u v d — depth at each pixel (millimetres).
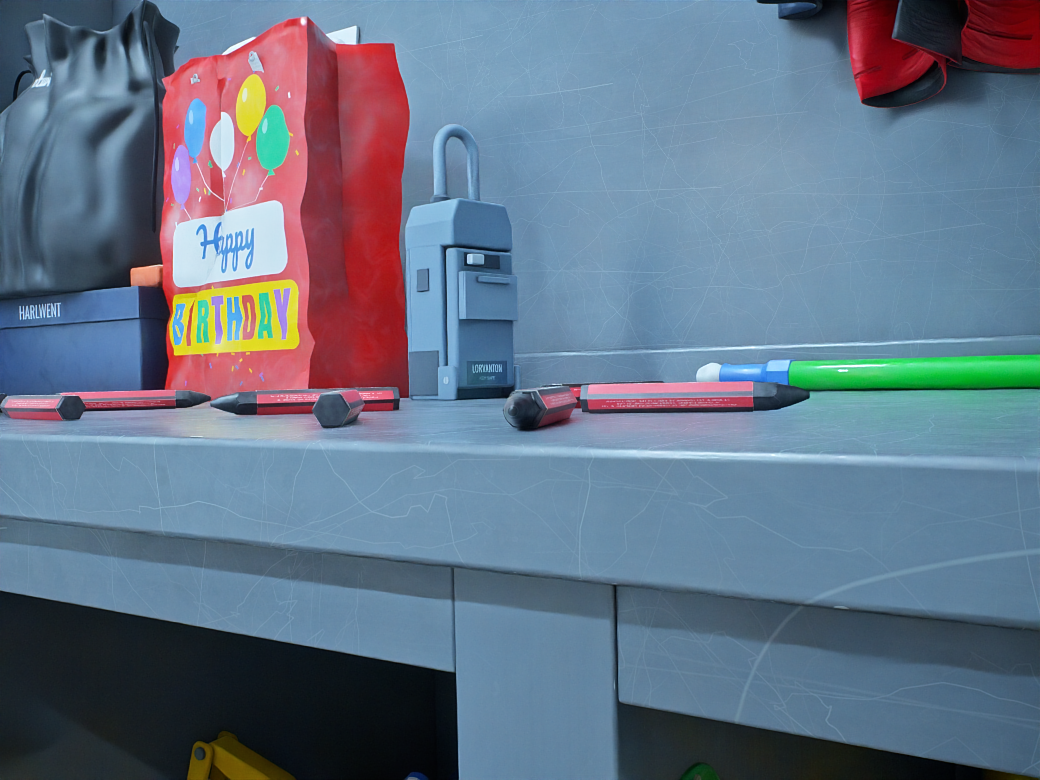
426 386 800
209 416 550
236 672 853
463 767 305
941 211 791
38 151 1039
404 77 1087
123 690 761
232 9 1234
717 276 895
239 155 895
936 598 212
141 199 1038
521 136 1006
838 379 792
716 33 890
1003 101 765
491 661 299
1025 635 220
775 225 865
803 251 852
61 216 1017
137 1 1335
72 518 383
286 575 346
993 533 206
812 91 845
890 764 614
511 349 825
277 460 321
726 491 238
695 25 901
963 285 783
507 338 821
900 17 699
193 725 815
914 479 214
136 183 1036
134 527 363
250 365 892
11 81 1245
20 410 568
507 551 273
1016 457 206
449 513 283
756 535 234
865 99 785
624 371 934
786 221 859
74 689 727
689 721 362
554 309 989
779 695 251
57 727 716
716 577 240
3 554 444
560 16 978
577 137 970
